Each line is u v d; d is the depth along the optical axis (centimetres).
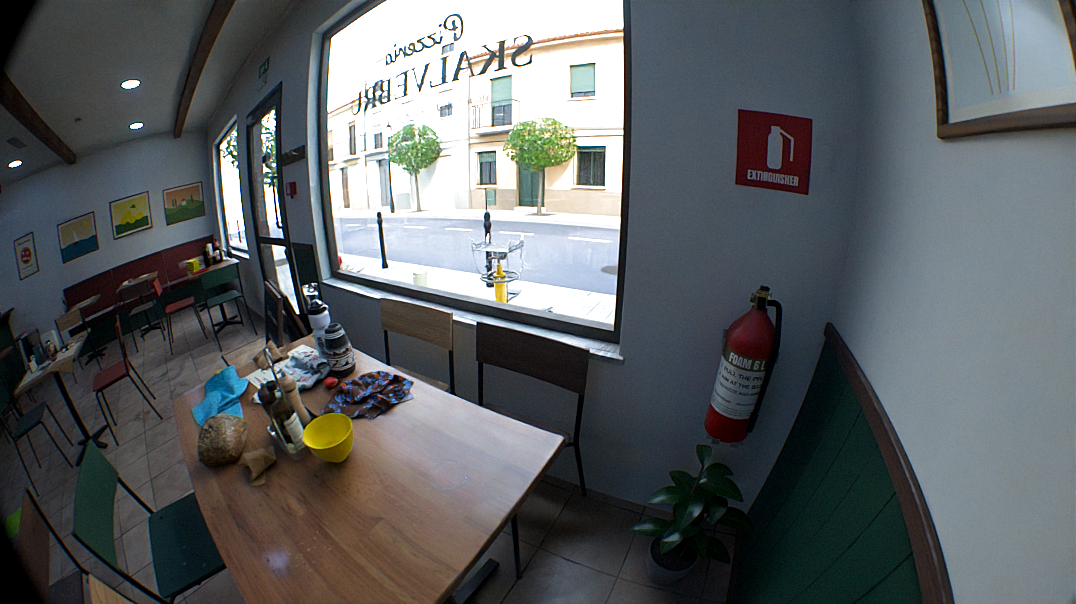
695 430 109.3
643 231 96.8
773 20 59.6
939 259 31.0
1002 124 12.1
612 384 118.2
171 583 26.1
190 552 39.2
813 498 57.9
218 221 347.4
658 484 124.1
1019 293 13.5
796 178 72.7
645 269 100.2
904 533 22.9
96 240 164.0
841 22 50.2
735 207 83.0
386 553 43.8
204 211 349.6
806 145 68.5
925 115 30.3
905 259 41.9
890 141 44.8
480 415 83.7
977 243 21.5
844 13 48.5
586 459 136.2
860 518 35.7
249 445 59.1
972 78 15.4
